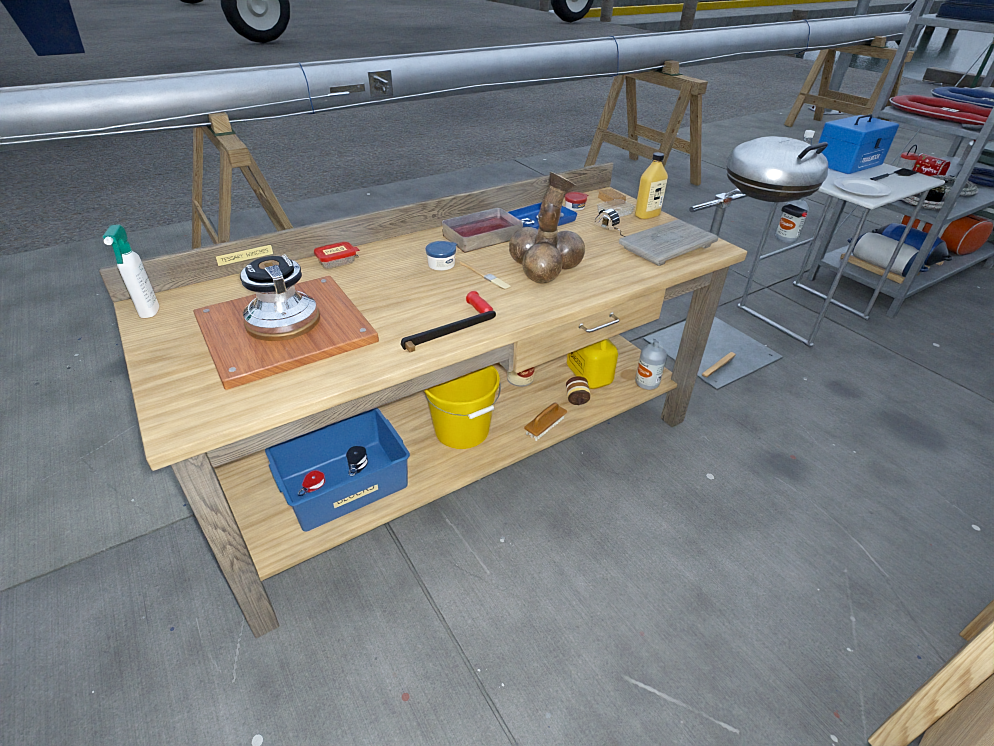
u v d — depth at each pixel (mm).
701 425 2419
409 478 1873
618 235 2013
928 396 2599
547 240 1701
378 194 4425
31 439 2284
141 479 2131
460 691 1560
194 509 1302
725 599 1790
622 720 1511
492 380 1976
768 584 1834
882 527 2019
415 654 1637
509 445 2000
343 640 1666
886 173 2648
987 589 1835
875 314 3153
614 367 2218
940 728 795
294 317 1418
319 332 1449
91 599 1753
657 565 1881
